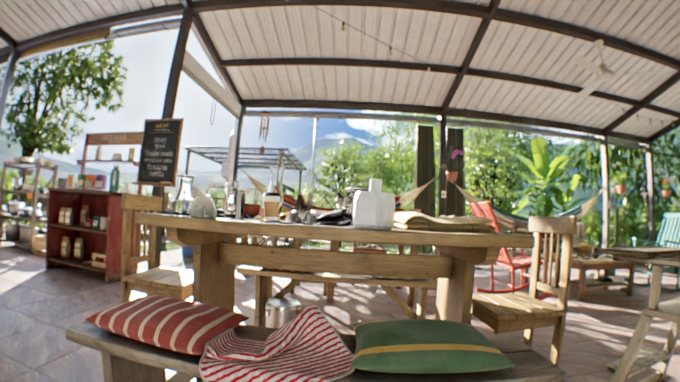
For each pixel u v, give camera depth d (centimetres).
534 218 140.0
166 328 64.4
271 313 174.2
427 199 506.1
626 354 69.2
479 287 361.0
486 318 118.5
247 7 310.8
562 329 109.4
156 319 66.6
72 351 119.5
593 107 426.6
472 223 103.7
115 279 264.1
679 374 98.0
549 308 111.2
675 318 57.2
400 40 364.1
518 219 479.1
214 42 381.4
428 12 315.7
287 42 380.6
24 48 329.2
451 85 439.9
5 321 124.4
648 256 67.9
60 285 215.8
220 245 137.3
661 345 135.5
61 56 682.7
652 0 214.9
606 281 288.6
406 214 110.5
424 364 61.1
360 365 61.3
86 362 113.8
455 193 501.7
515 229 401.6
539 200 747.3
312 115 537.6
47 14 291.4
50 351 112.5
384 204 95.7
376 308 268.1
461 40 352.7
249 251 136.2
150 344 65.7
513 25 311.8
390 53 327.0
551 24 284.4
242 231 93.3
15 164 318.1
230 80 454.1
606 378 115.1
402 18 328.6
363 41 374.8
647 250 73.6
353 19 337.6
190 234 109.7
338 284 362.9
